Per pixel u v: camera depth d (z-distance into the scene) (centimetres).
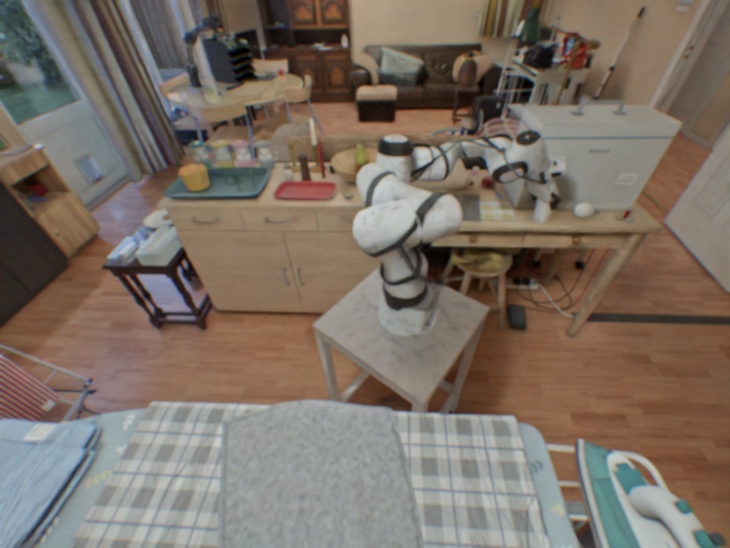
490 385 156.0
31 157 204.9
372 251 70.2
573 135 114.1
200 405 58.7
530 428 54.5
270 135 414.5
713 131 343.7
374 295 102.7
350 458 51.2
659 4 264.9
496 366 163.4
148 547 44.2
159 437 54.9
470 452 51.9
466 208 136.9
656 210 264.0
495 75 435.2
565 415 144.6
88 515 47.0
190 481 49.9
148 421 56.6
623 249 134.2
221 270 164.9
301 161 142.2
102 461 52.5
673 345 169.8
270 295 176.0
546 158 103.6
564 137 114.7
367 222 67.1
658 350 167.8
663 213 260.5
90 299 205.9
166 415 57.2
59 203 222.7
